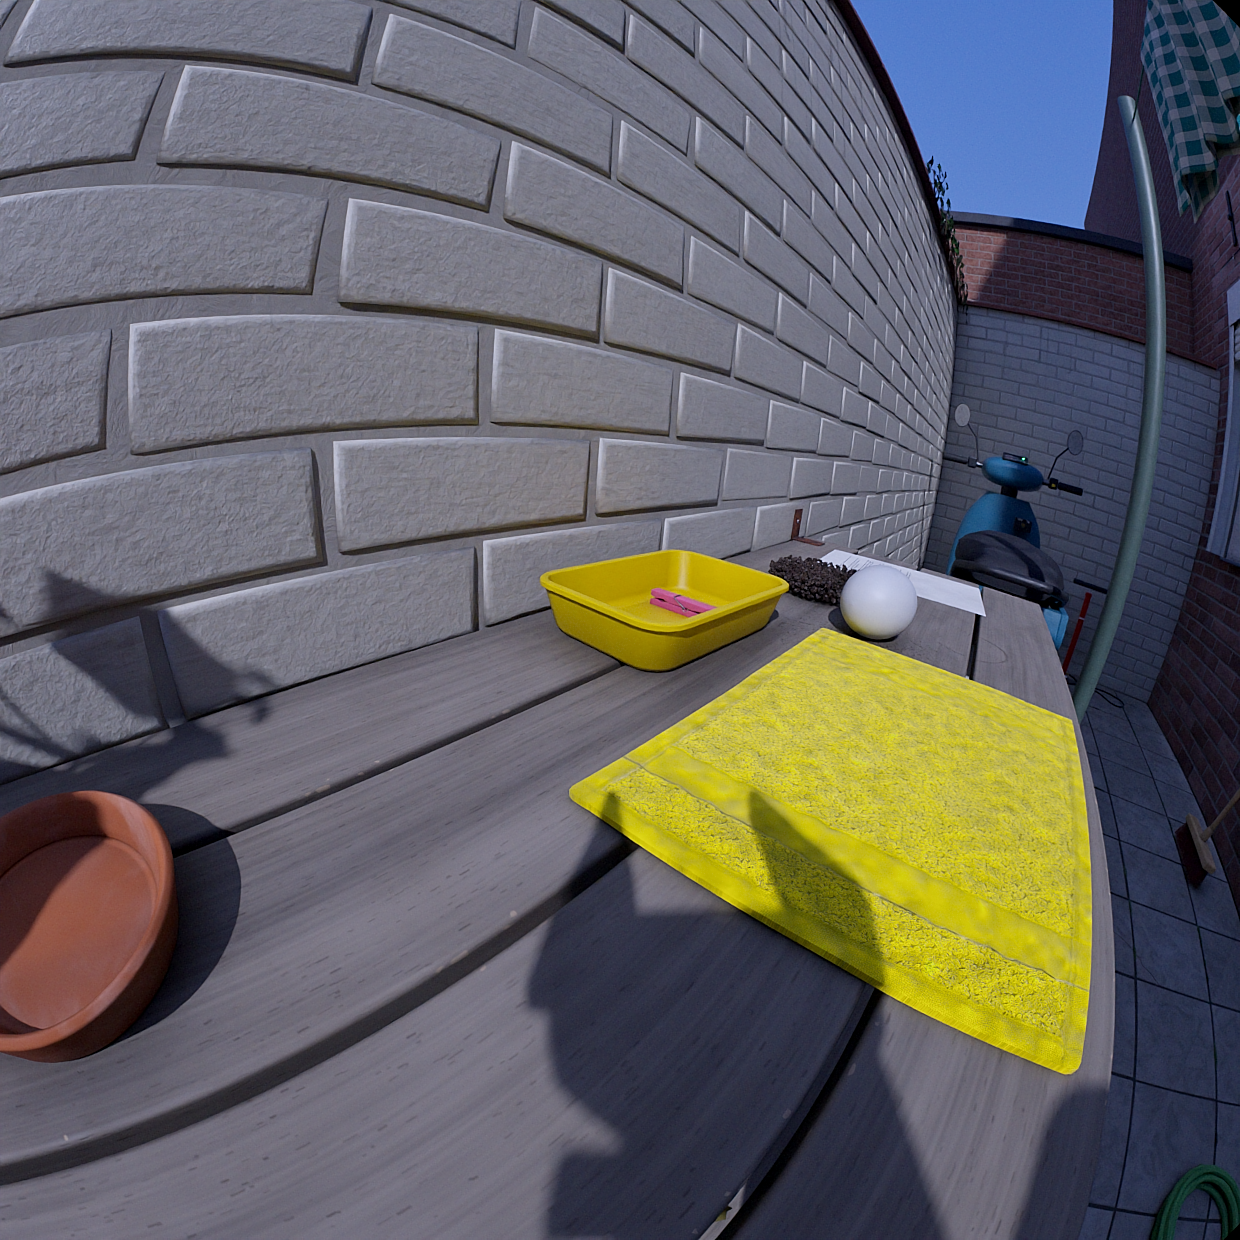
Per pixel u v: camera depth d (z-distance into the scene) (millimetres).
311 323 214
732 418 555
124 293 133
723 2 293
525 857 174
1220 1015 333
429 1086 90
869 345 904
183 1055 74
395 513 294
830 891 157
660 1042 110
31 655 145
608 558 463
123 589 180
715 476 561
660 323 415
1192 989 447
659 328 417
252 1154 57
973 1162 58
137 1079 60
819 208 588
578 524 425
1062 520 2105
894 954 129
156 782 171
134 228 121
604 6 220
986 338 2116
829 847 178
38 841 106
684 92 324
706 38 307
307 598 265
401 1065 94
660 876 170
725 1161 75
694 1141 81
